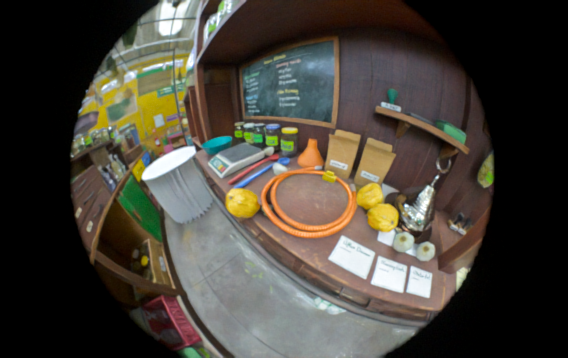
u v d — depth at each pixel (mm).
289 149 464
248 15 116
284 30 214
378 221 167
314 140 418
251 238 210
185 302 311
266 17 136
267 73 431
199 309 331
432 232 117
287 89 419
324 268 146
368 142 307
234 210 211
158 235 664
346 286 116
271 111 535
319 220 235
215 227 1091
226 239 984
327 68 277
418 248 101
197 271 634
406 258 108
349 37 163
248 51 366
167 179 769
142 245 403
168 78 1100
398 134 219
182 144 3555
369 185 234
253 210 226
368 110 275
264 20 151
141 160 916
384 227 155
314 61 286
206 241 927
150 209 765
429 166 181
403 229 159
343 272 133
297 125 490
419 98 134
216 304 422
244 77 530
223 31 167
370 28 97
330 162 369
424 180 206
